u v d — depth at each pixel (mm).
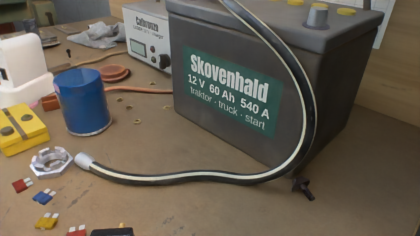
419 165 394
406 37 437
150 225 299
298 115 310
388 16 440
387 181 365
